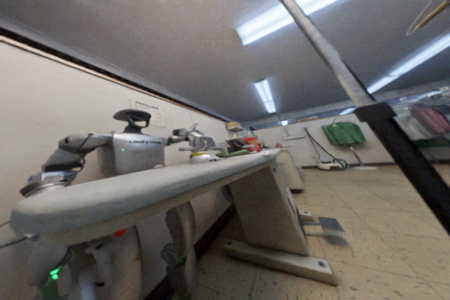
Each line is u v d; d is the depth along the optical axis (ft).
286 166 4.934
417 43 6.135
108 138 1.305
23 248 1.058
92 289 0.487
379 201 3.479
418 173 0.497
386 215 2.854
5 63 1.379
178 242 1.490
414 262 1.773
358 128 7.260
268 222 2.177
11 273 0.982
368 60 7.066
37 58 1.610
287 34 4.795
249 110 13.731
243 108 12.831
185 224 1.516
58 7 3.226
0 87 1.289
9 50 1.442
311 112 15.327
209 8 3.637
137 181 0.579
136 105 2.536
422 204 3.112
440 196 0.466
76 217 0.375
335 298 1.474
